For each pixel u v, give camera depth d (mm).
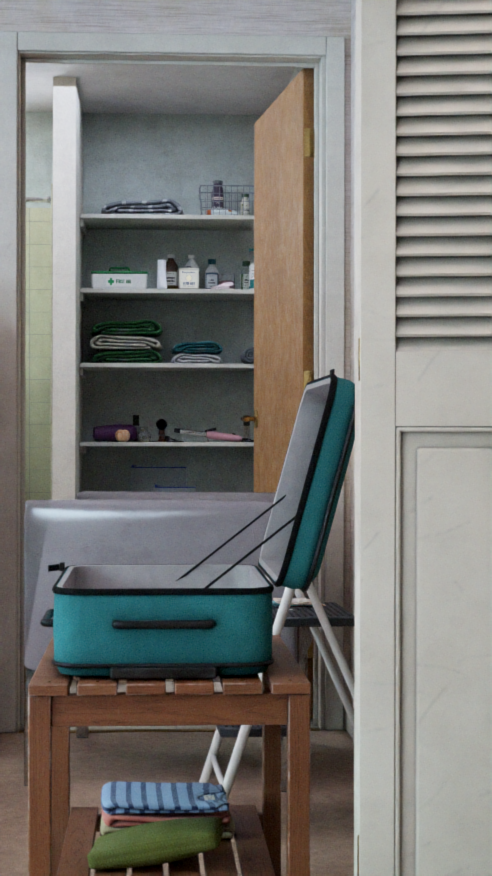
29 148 7720
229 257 7776
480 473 2350
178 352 7496
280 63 4930
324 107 4870
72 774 4217
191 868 2651
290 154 5188
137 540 4029
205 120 7769
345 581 4875
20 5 4816
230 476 7777
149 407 7754
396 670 2362
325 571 4859
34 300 7713
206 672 2537
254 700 2527
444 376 2353
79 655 2543
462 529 2353
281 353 5337
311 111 4989
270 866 2664
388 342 2362
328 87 4857
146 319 7465
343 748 4576
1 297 4799
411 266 2368
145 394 7753
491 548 2349
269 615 2587
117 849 2620
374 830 2365
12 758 4425
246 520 4003
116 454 7745
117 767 4307
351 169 4855
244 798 3940
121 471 7746
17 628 4817
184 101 7473
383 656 2363
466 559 2353
